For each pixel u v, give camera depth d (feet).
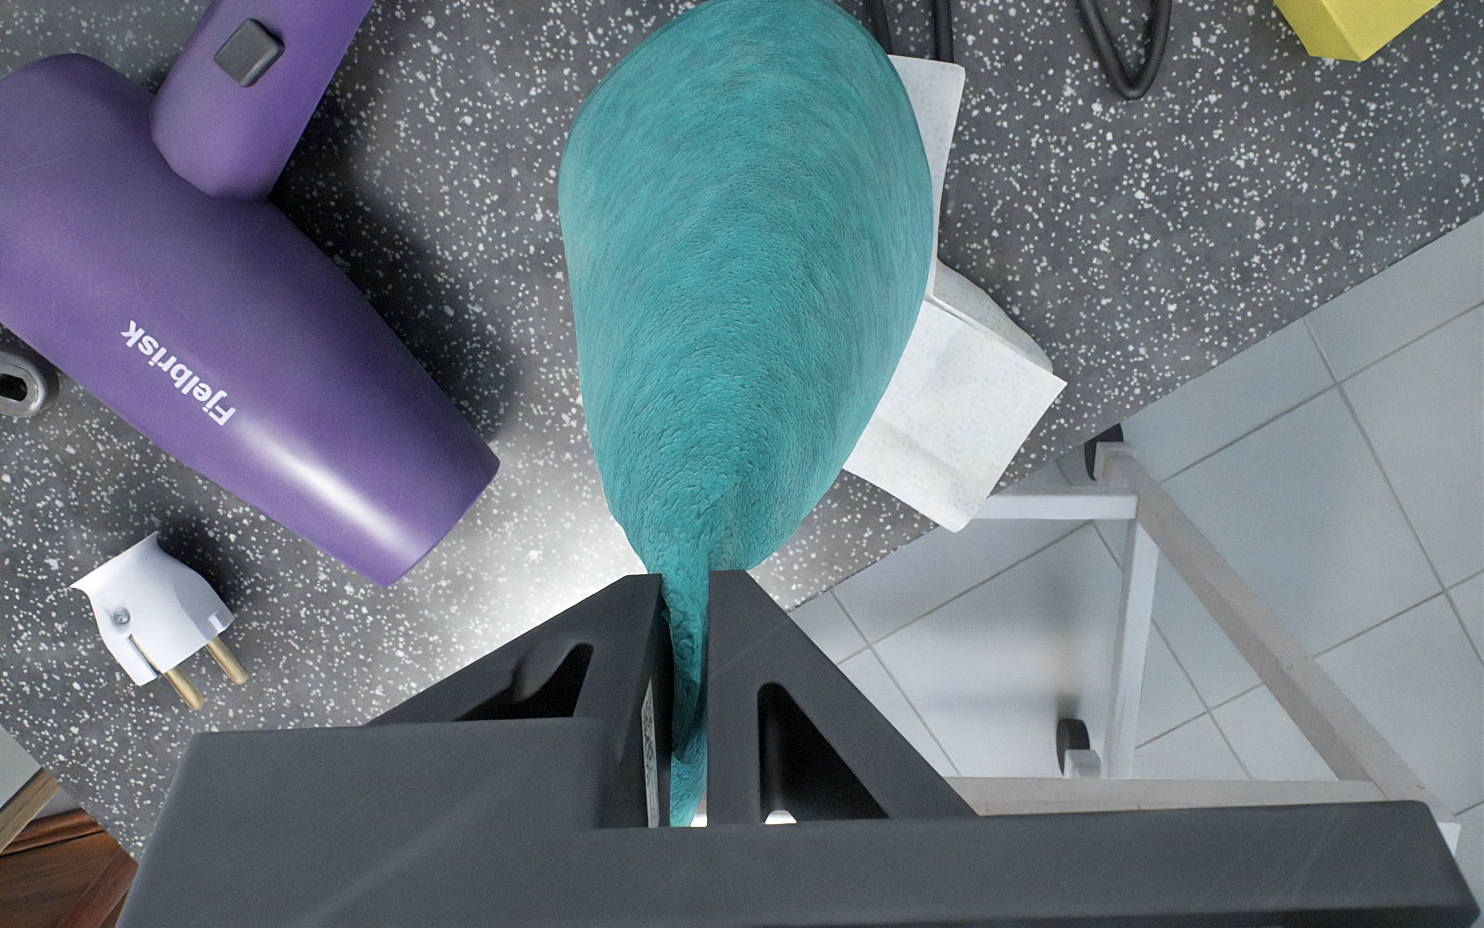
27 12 1.232
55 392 1.366
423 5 1.216
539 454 1.381
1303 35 1.179
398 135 1.262
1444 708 4.559
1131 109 1.227
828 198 0.737
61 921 4.213
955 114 1.201
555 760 0.266
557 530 1.413
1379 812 0.245
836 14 0.983
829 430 0.593
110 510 1.424
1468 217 1.253
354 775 0.266
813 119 0.808
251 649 1.484
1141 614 3.732
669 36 0.977
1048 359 1.289
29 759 2.627
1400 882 0.233
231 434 1.113
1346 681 4.534
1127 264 1.282
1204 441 4.225
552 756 0.267
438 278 1.313
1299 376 4.131
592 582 1.435
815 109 0.822
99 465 1.405
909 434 1.288
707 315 0.574
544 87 1.240
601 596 0.404
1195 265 1.280
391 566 1.196
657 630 0.399
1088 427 1.346
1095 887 0.236
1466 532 4.309
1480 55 1.197
